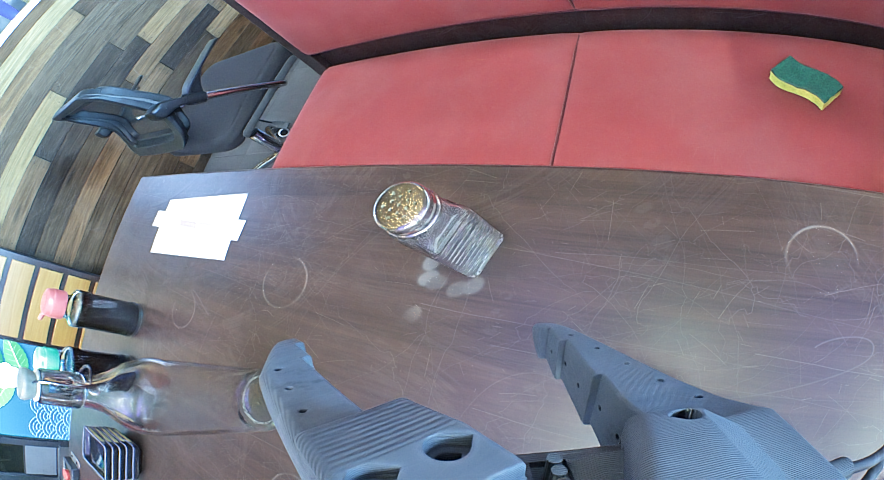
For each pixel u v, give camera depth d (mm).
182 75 1770
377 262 368
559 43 735
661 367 247
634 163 593
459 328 315
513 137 699
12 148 1125
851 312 201
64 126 1322
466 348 307
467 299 321
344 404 73
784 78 499
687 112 580
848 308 203
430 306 332
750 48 563
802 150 485
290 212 442
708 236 261
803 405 197
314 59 999
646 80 629
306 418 68
